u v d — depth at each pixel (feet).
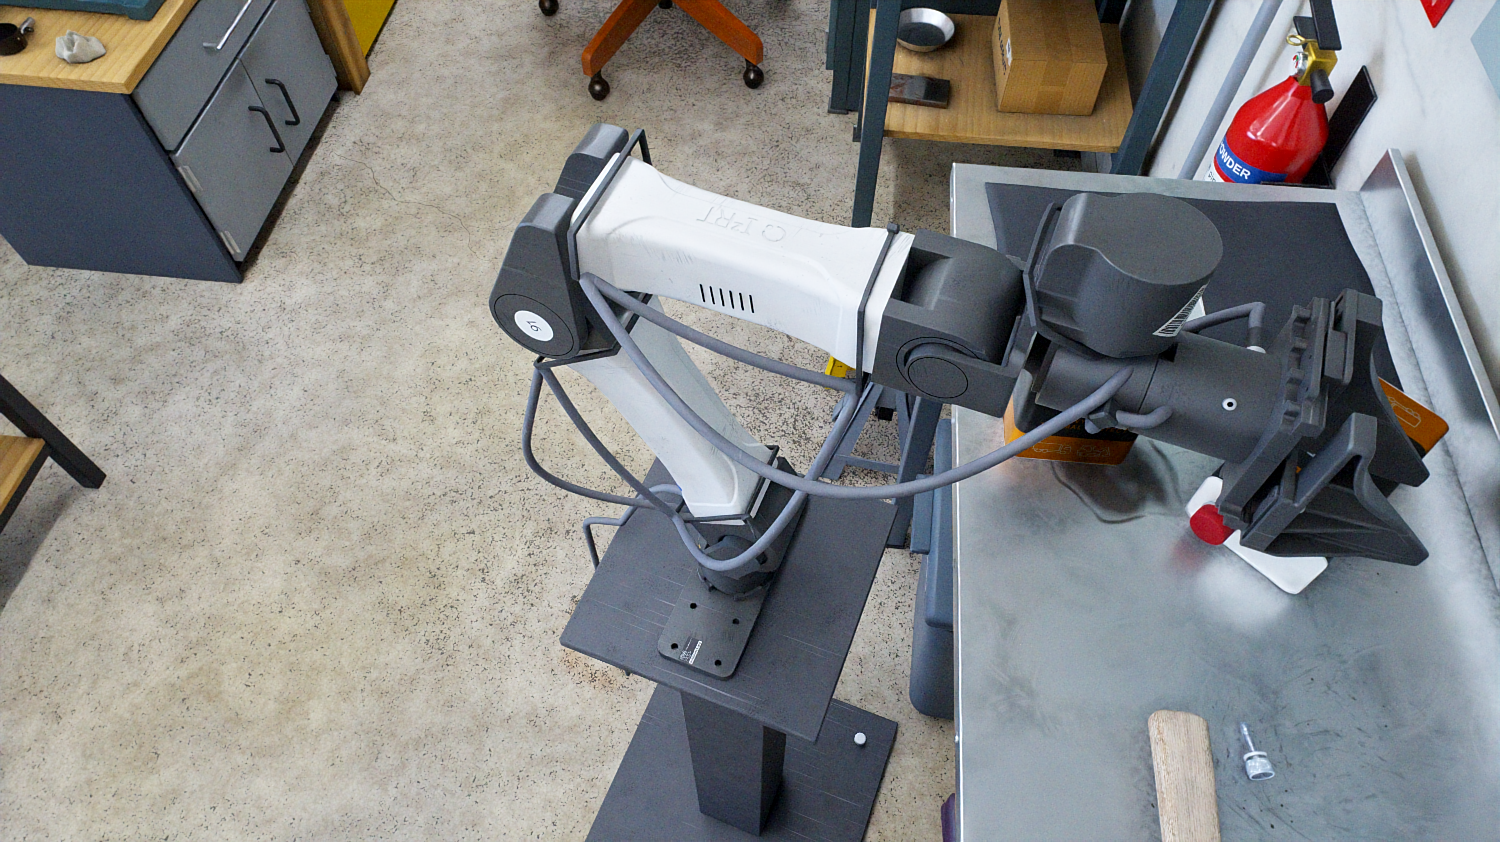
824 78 8.430
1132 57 6.819
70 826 5.012
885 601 5.718
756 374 6.642
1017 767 2.430
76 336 6.788
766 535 1.949
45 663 5.487
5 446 5.595
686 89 8.336
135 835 4.988
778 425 6.409
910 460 5.104
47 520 5.988
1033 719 2.497
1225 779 2.419
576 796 5.098
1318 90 3.608
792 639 2.797
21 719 5.314
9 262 7.167
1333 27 3.642
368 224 7.413
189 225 6.609
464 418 6.425
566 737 5.267
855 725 5.271
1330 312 1.573
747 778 4.124
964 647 2.603
